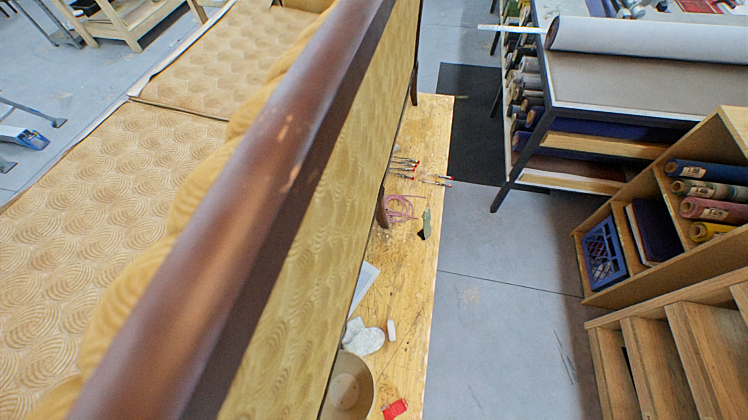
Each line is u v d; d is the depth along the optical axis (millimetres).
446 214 1978
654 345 1209
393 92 854
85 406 135
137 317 152
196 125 793
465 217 1962
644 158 1363
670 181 1228
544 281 1714
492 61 2936
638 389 1184
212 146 752
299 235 307
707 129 1103
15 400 460
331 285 495
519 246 1838
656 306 1157
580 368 1472
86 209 645
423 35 3237
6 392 465
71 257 589
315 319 436
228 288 161
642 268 1314
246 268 168
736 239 939
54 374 481
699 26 1259
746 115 1006
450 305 1652
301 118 221
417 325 919
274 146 206
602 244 1710
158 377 138
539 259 1789
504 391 1426
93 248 600
